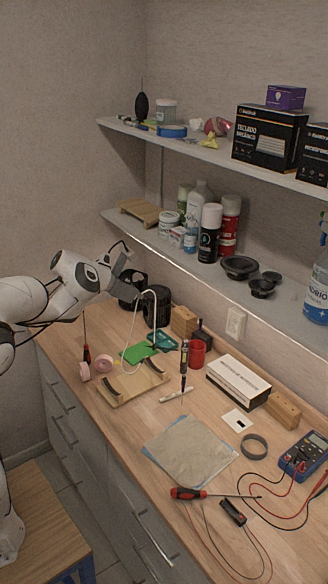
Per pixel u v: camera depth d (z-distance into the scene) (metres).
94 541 1.850
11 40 1.304
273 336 1.453
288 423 1.341
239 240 1.457
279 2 1.083
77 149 1.597
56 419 1.795
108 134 1.644
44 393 1.985
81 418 1.578
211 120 1.283
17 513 1.240
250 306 1.153
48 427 2.129
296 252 1.272
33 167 1.530
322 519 1.097
